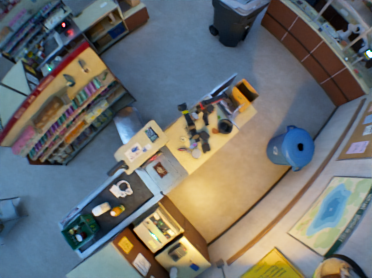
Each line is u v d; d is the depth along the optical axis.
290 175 2.537
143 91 3.042
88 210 1.892
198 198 2.742
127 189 1.906
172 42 3.211
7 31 2.127
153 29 3.278
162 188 1.940
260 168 2.807
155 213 1.898
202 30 3.258
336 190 1.378
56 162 2.552
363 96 2.187
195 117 2.044
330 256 0.501
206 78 3.071
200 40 3.213
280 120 2.937
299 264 1.041
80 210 1.894
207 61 3.129
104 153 2.869
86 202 1.907
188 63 3.125
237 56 3.148
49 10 2.547
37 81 2.024
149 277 1.444
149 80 3.076
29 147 1.822
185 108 1.624
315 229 1.222
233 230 2.441
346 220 0.998
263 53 3.165
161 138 1.812
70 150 2.575
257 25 3.292
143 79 3.082
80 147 2.724
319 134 2.781
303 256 1.082
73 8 3.517
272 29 3.097
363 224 0.829
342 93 2.587
